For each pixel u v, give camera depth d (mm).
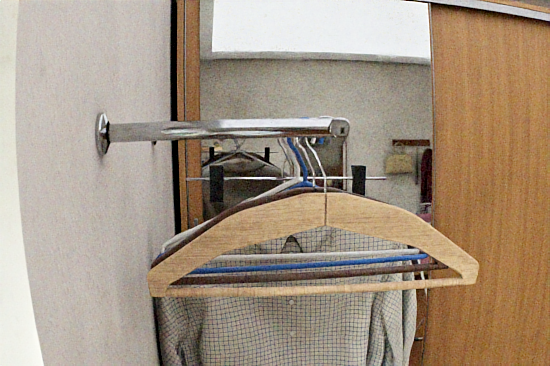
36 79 269
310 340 879
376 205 538
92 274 401
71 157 352
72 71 350
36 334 252
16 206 242
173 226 1343
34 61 263
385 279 853
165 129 453
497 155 1539
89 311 379
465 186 1535
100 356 399
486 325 1617
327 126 474
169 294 533
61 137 325
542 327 1664
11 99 235
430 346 1592
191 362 842
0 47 230
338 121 472
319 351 881
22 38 240
